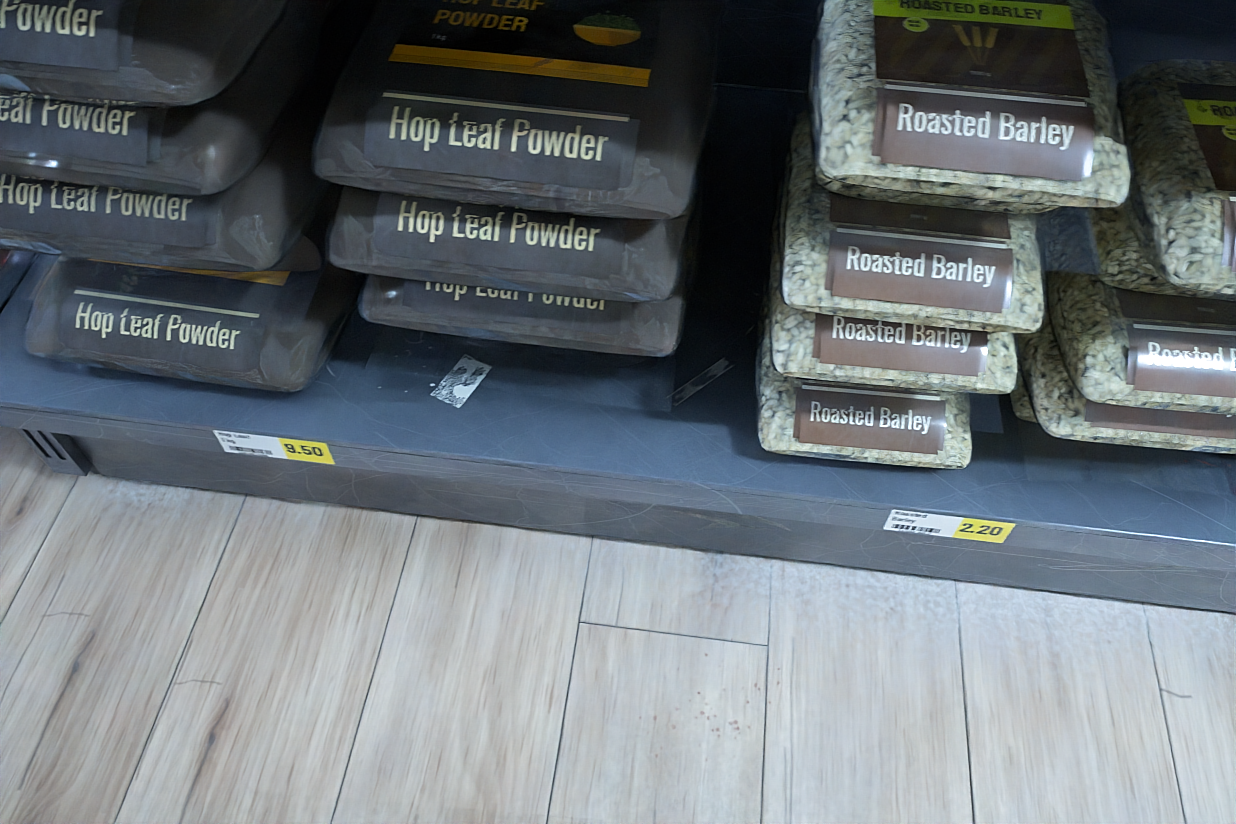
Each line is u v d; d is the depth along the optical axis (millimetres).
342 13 581
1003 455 584
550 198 447
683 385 611
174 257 493
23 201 488
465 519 731
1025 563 678
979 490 570
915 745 652
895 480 573
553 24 484
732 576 722
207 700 663
